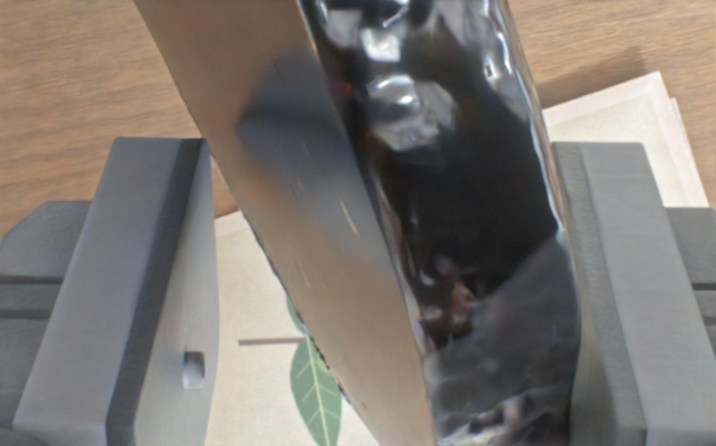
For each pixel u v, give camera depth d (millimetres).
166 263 92
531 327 81
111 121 335
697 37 343
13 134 334
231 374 326
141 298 88
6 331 92
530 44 341
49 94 335
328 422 326
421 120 69
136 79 337
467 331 80
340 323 103
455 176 72
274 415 325
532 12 342
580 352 92
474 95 70
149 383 83
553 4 342
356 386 112
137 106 336
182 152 105
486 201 73
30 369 89
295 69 72
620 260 92
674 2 343
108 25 338
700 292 96
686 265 99
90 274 91
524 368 84
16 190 332
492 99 70
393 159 70
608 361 83
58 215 105
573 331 83
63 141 334
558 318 81
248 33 79
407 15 67
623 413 79
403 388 91
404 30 67
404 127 69
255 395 326
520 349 83
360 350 100
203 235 108
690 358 83
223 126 107
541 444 96
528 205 74
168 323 90
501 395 86
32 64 336
